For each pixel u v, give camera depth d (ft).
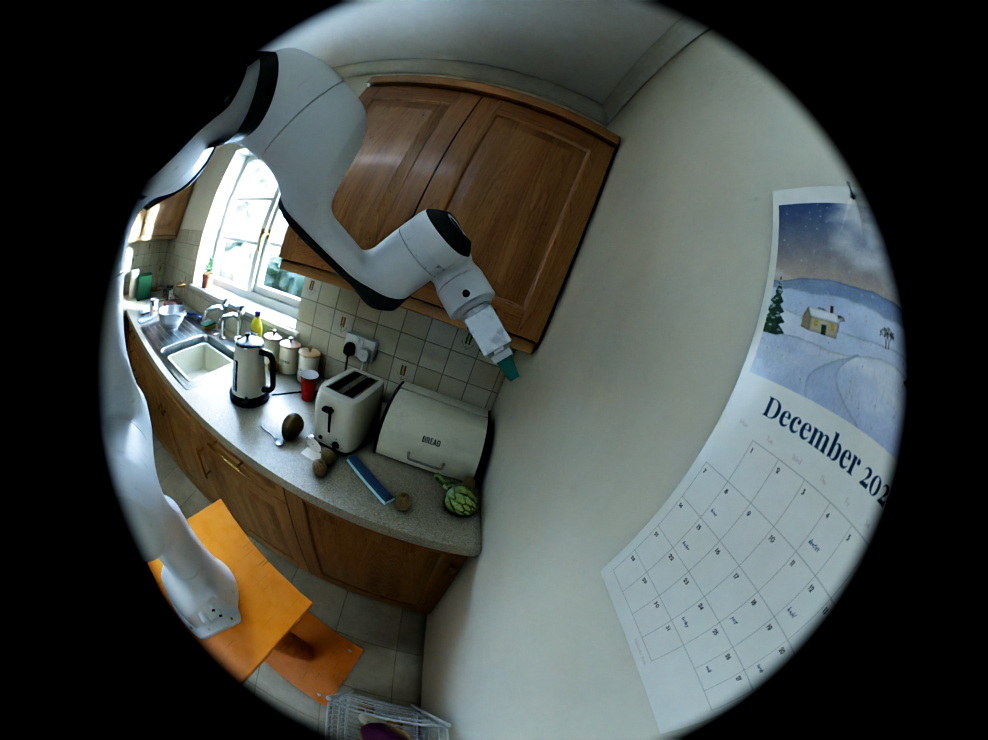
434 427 2.580
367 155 1.586
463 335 3.251
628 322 1.070
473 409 3.037
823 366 0.197
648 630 0.328
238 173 1.983
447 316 2.238
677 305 0.766
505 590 1.153
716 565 0.296
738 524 0.303
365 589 2.281
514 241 2.015
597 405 1.118
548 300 2.192
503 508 1.754
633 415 0.853
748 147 0.315
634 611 0.411
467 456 2.575
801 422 0.237
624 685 0.232
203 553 0.311
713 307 0.590
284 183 0.400
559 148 1.728
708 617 0.219
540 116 1.584
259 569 0.695
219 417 1.426
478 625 1.197
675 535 0.453
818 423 0.191
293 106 0.187
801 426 0.235
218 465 1.572
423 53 1.374
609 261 1.436
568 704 0.279
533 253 2.064
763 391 0.360
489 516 1.982
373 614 2.380
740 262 0.481
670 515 0.502
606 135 1.607
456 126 1.583
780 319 0.329
